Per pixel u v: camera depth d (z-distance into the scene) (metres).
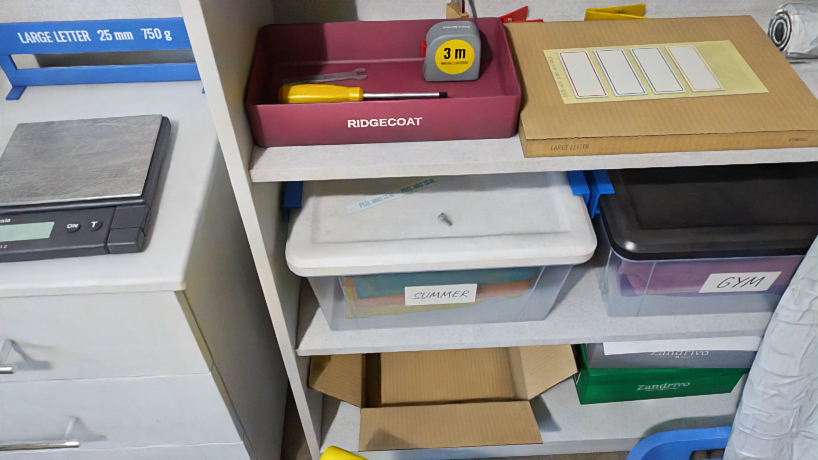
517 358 1.237
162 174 0.799
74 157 0.773
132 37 0.874
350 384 1.149
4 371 0.740
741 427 0.980
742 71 0.785
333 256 0.822
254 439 1.060
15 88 0.920
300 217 0.870
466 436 1.052
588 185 0.933
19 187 0.738
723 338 1.069
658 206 0.890
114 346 0.789
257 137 0.725
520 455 1.268
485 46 0.843
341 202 0.901
